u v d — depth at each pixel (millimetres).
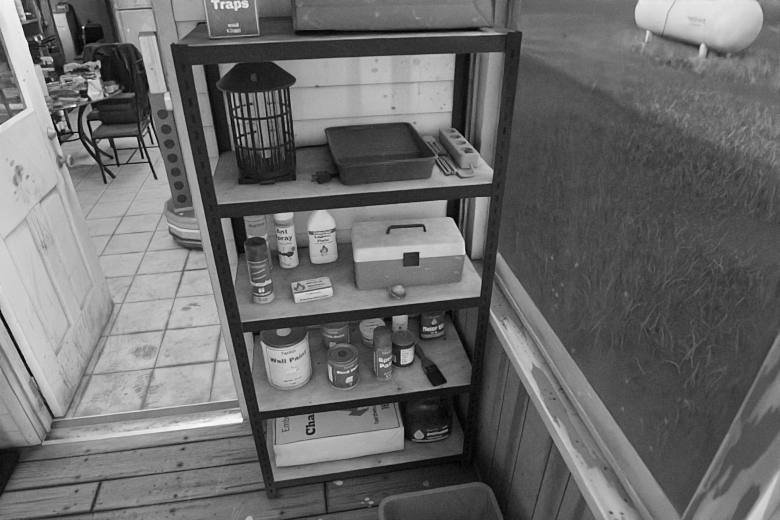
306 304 1560
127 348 2674
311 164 1516
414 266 1598
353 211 1828
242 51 1117
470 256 1904
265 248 1489
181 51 1093
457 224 1887
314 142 1669
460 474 2022
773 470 654
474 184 1386
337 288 1632
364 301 1571
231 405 2340
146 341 2722
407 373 1837
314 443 1888
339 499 1933
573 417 1267
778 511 700
